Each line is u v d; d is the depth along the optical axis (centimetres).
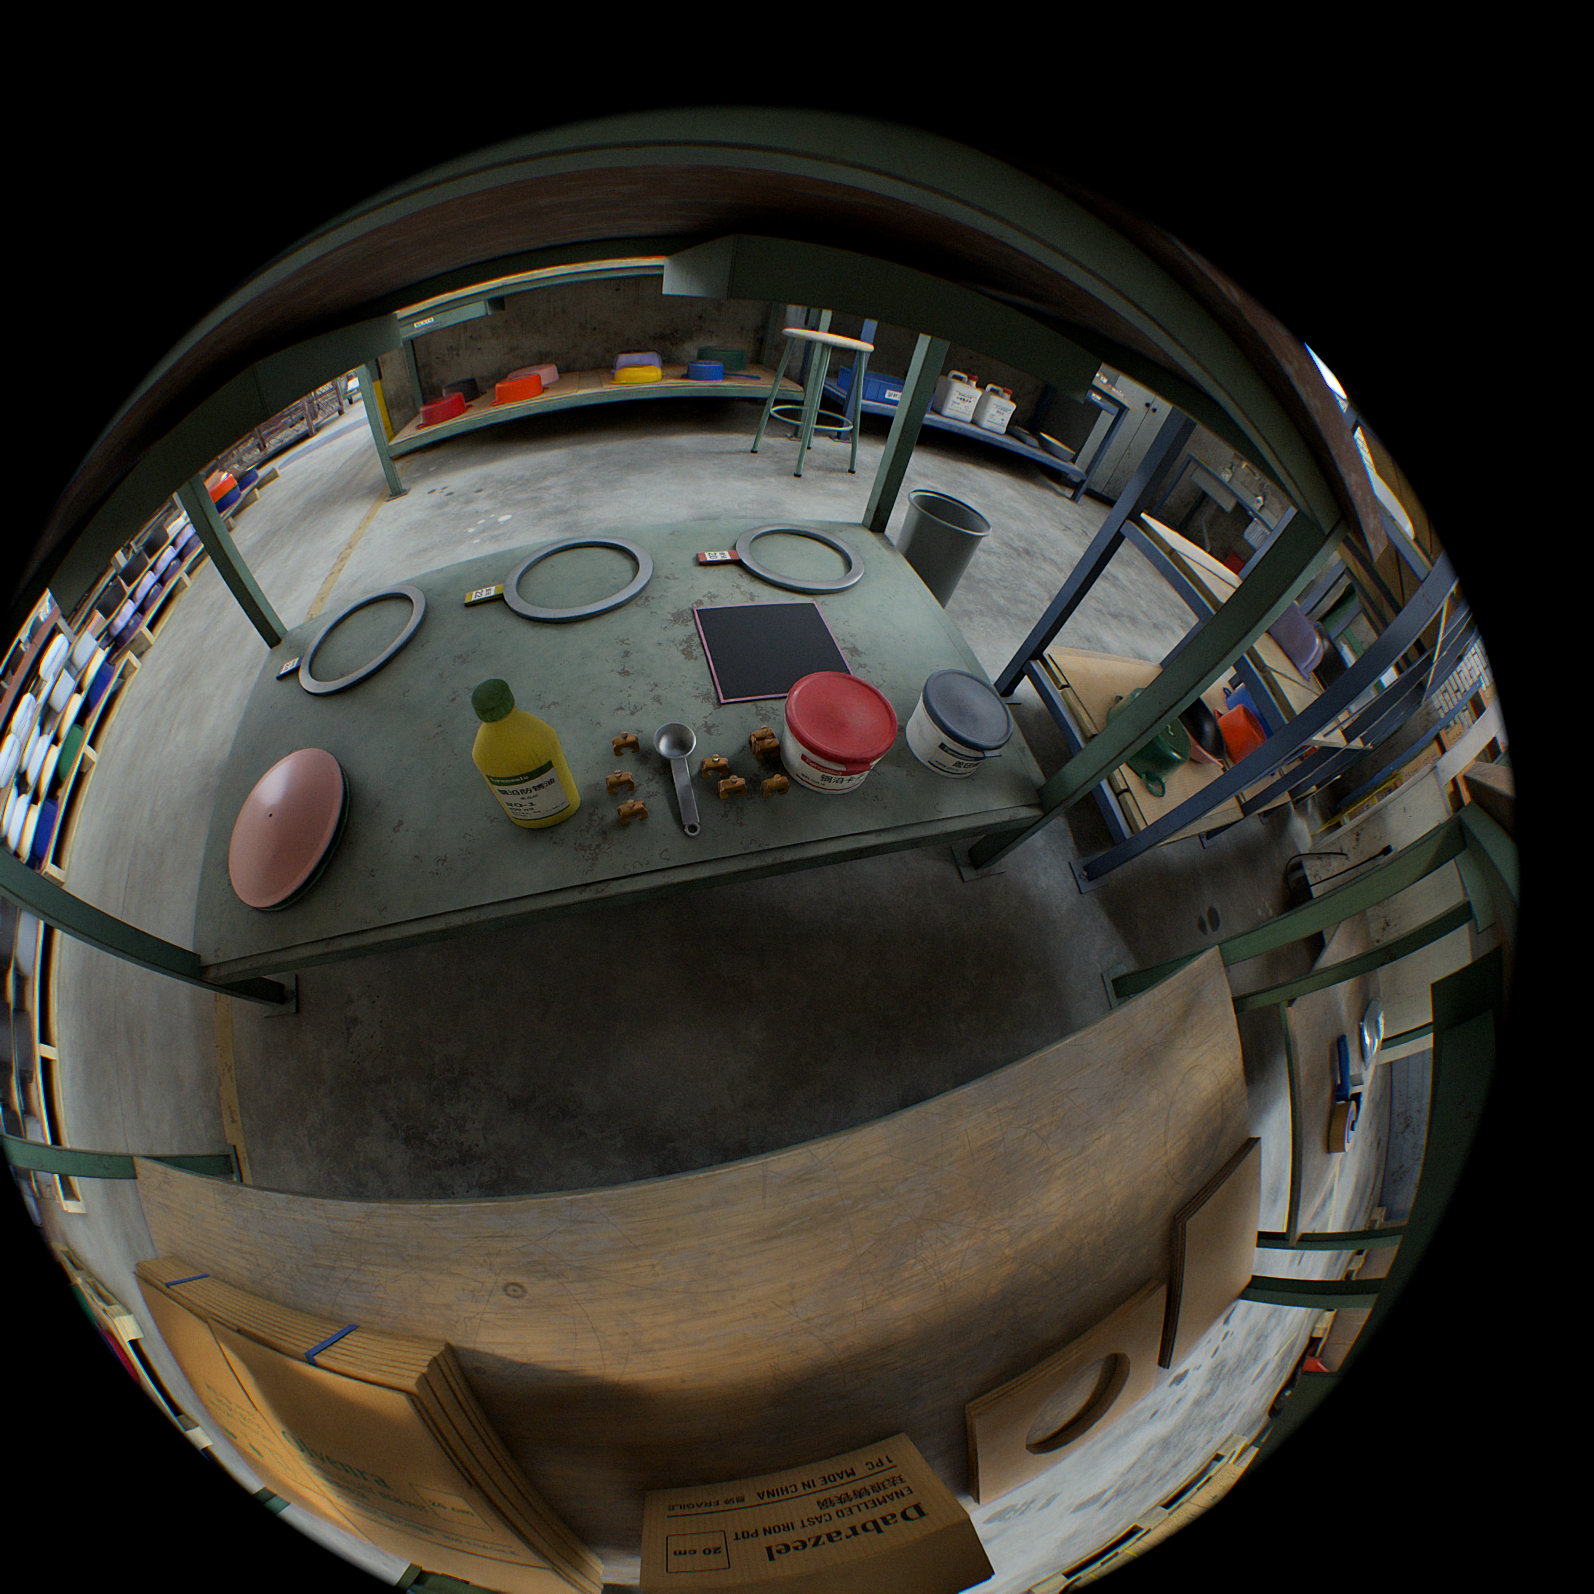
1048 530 147.8
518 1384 26.0
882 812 56.7
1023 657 85.4
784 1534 13.3
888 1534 10.8
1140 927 81.0
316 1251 27.2
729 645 63.7
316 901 45.6
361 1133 54.9
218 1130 47.2
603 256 21.4
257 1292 21.6
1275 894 92.7
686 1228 34.9
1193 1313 26.6
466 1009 64.5
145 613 79.7
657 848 52.3
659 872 51.8
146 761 70.5
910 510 80.1
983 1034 70.7
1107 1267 33.7
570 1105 61.7
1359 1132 61.7
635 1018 67.1
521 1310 29.8
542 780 43.7
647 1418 26.3
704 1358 29.9
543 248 17.1
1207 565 47.2
